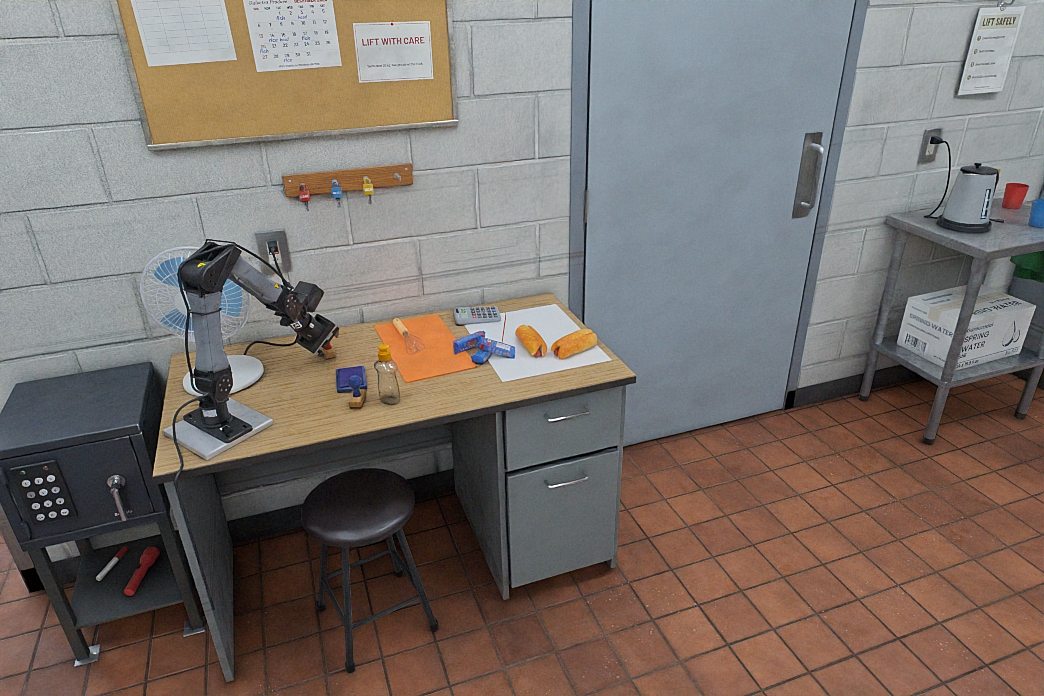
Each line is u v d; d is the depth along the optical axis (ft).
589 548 7.300
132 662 6.767
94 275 6.454
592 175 7.732
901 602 7.255
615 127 7.583
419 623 7.119
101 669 6.703
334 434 5.696
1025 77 9.299
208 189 6.474
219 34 5.946
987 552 7.853
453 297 7.799
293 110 6.394
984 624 6.997
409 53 6.523
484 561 7.855
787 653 6.737
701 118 7.894
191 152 6.297
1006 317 9.341
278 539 8.215
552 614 7.192
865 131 8.774
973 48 8.728
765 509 8.536
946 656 6.680
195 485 6.384
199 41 5.918
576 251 8.068
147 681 6.581
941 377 9.210
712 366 9.565
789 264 9.259
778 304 9.495
